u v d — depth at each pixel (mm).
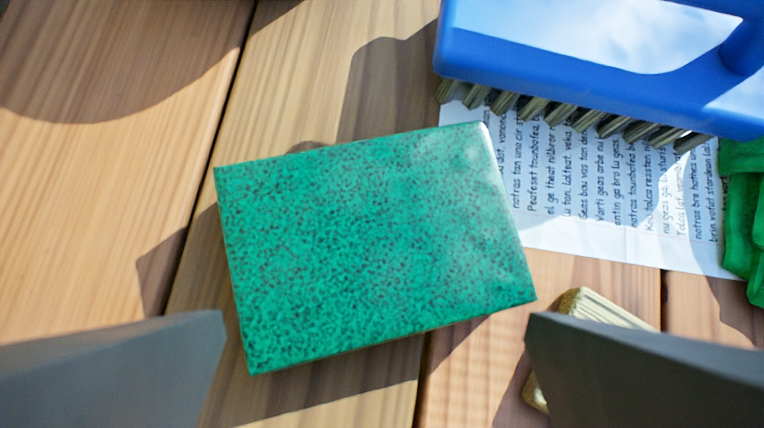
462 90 218
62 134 188
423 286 159
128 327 93
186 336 105
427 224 164
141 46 202
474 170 171
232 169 160
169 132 194
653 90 183
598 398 88
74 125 189
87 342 76
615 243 207
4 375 54
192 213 193
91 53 198
